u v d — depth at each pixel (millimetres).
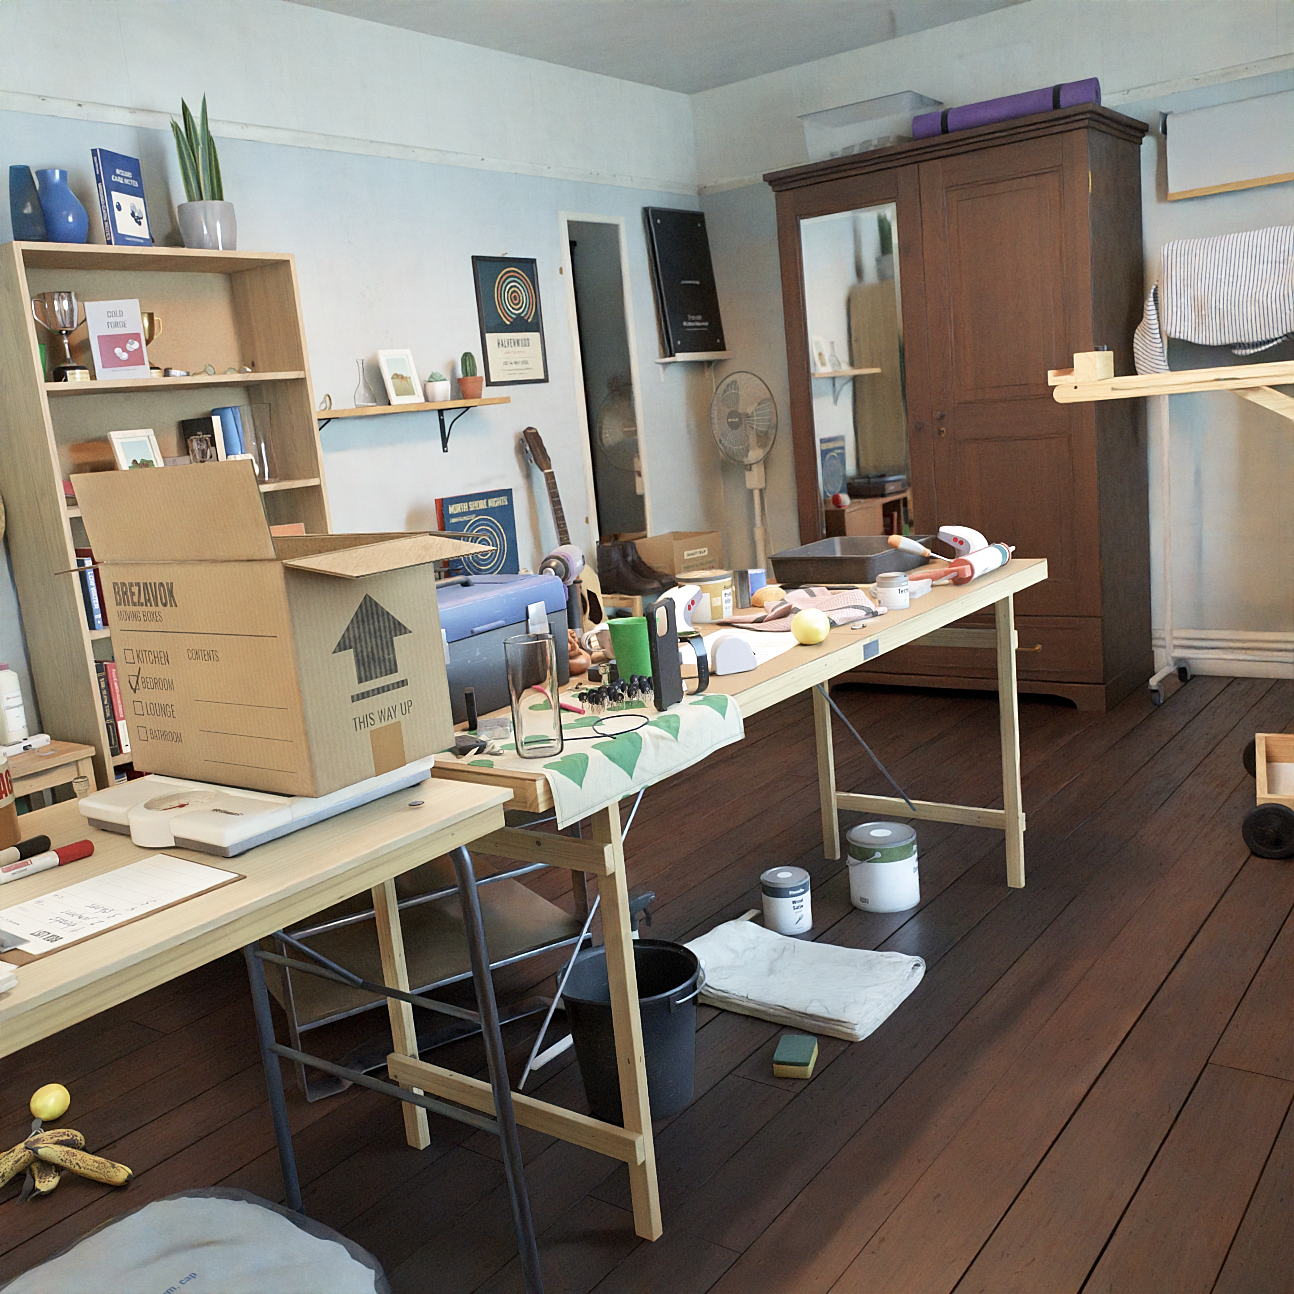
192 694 1490
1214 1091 2062
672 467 5513
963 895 2936
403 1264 1832
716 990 2524
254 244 3793
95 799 1501
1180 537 4678
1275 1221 1742
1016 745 2883
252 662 1409
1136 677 4622
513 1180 1593
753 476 5433
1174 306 4200
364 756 1445
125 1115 2321
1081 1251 1720
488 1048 1561
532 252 4759
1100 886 2911
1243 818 3245
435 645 1530
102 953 1137
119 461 3255
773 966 2604
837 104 5127
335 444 4058
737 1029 2416
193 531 1409
